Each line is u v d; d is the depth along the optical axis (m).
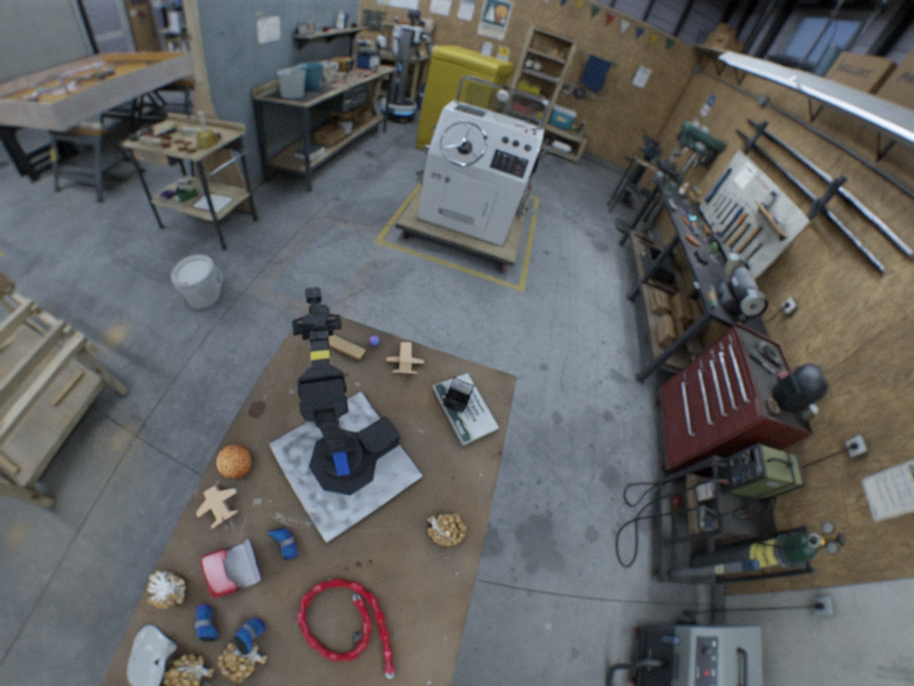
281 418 1.012
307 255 2.534
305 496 0.877
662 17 3.458
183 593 0.602
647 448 2.190
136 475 1.291
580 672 1.249
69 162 2.263
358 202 3.100
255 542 0.768
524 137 2.304
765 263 1.925
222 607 0.633
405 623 0.744
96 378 1.343
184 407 1.598
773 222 1.822
